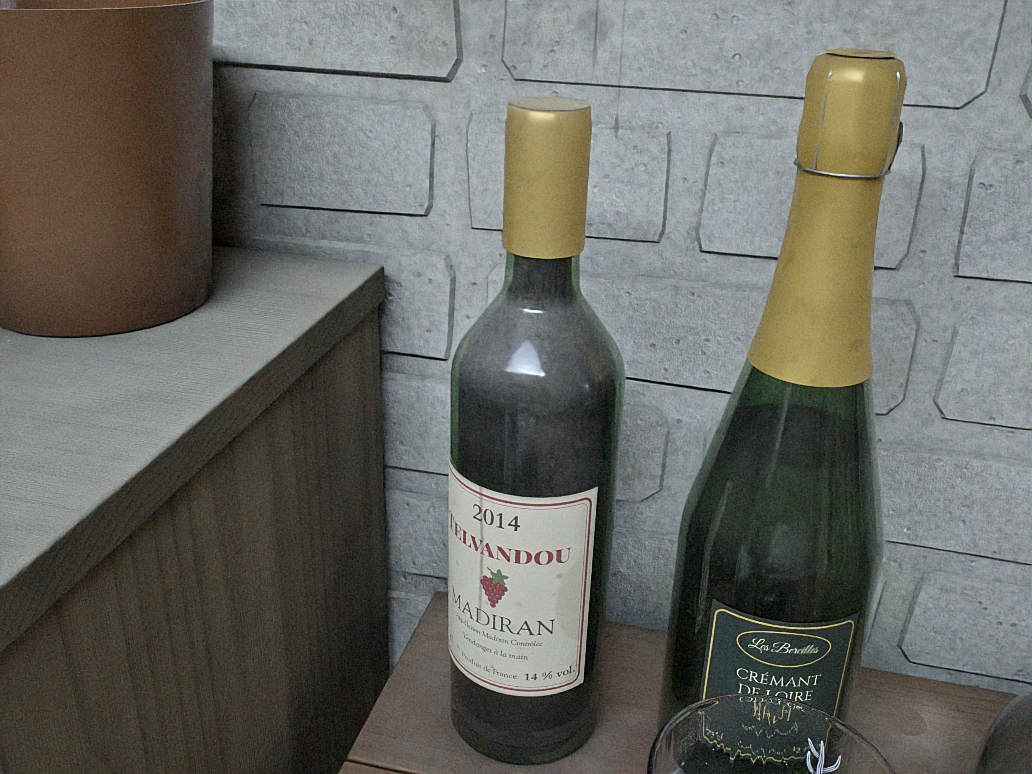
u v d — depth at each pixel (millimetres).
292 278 495
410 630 633
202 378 388
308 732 512
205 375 391
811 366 386
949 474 506
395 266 531
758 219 477
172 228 421
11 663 282
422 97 495
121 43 372
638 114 473
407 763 477
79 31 362
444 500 589
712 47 451
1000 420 489
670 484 550
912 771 482
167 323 437
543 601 434
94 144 383
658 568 571
